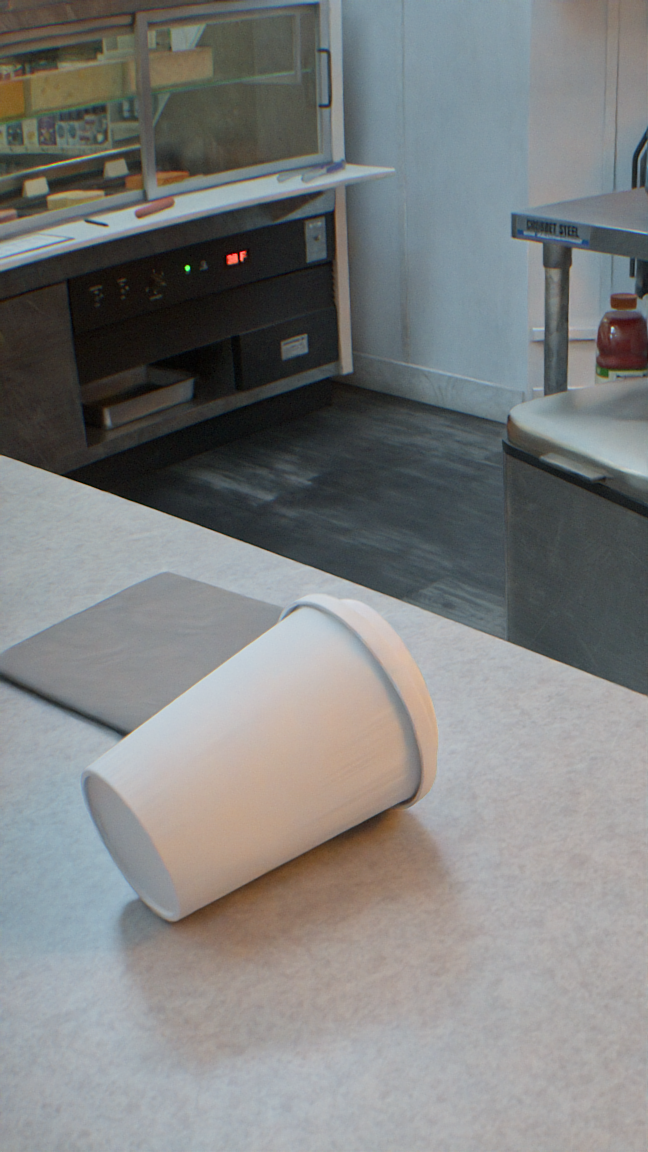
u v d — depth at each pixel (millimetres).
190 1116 429
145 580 723
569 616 1918
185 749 474
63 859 534
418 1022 469
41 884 520
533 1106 440
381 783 517
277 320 3409
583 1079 451
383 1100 440
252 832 485
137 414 3253
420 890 526
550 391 2300
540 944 504
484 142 3213
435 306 3580
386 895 523
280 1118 431
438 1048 460
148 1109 430
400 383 3781
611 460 1729
